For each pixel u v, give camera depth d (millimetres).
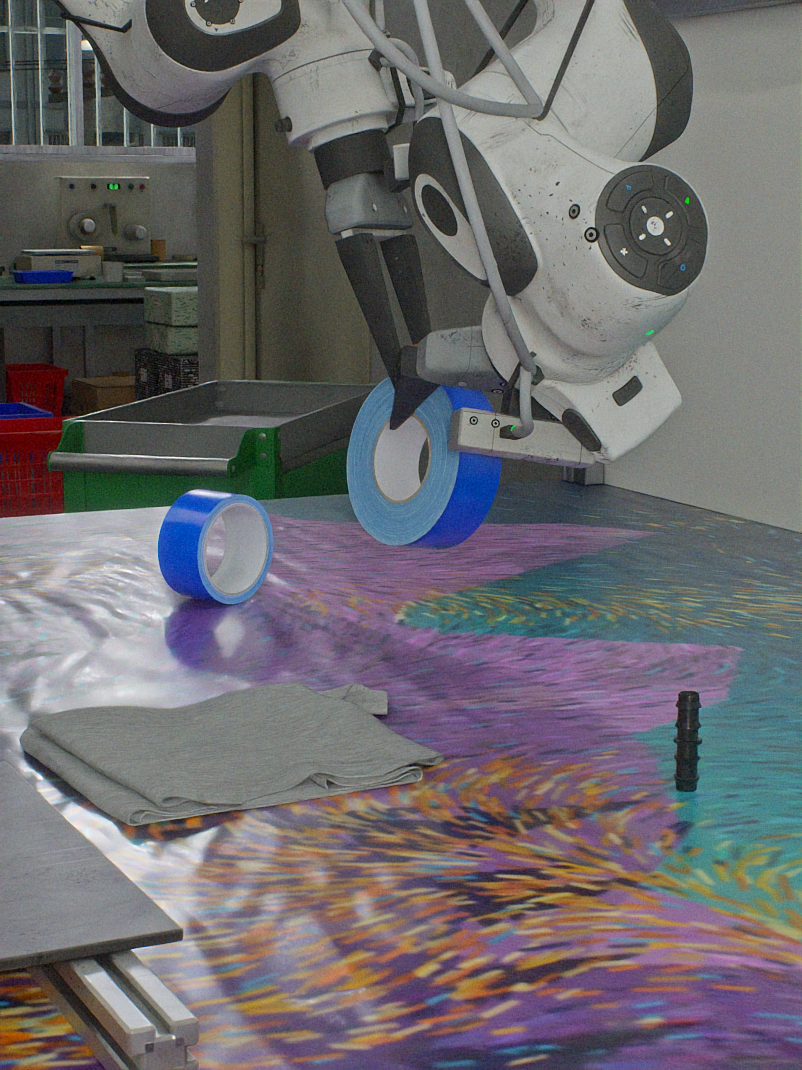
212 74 1456
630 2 1144
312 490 3307
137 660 1557
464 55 4177
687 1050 859
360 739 1289
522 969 946
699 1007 903
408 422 1530
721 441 2258
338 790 1216
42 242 9741
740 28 2173
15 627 1672
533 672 1523
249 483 3119
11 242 9678
